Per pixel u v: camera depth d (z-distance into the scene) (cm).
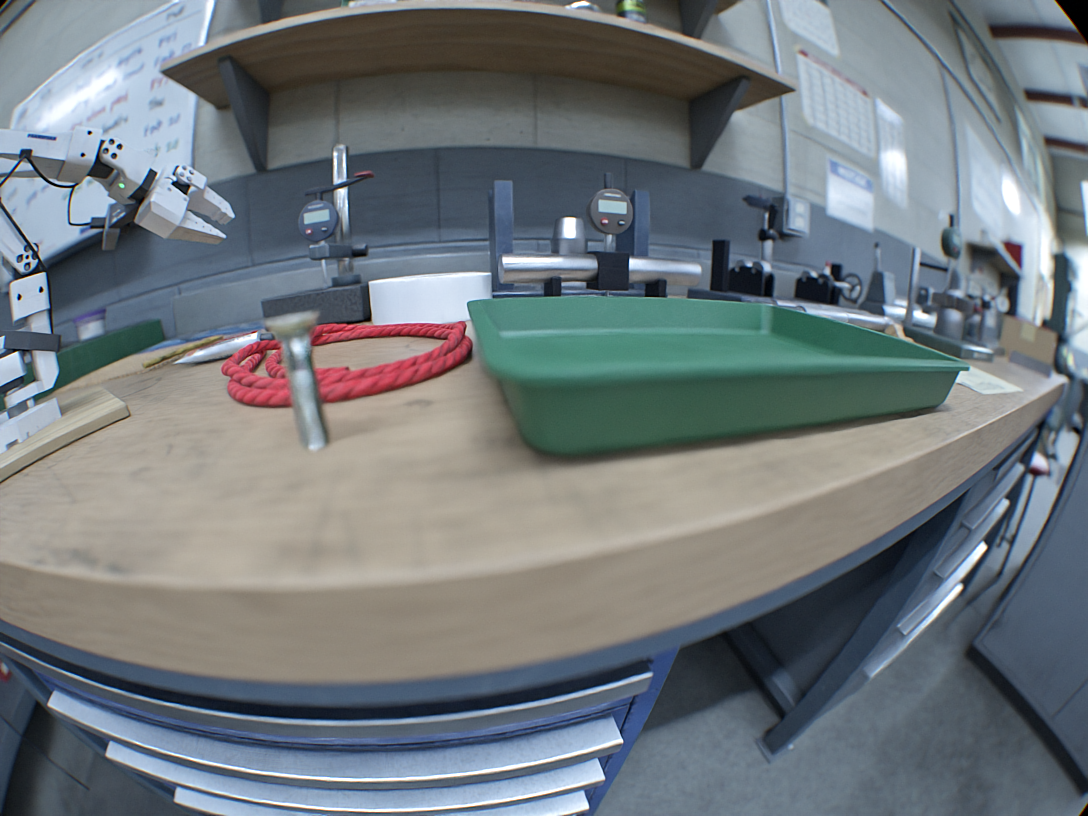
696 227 82.2
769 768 56.1
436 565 8.2
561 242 57.9
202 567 7.3
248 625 7.5
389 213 67.9
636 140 71.3
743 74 50.0
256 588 7.2
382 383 19.1
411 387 20.3
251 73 40.3
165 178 20.9
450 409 17.2
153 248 55.5
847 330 25.5
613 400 11.4
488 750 20.4
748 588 11.3
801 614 65.7
